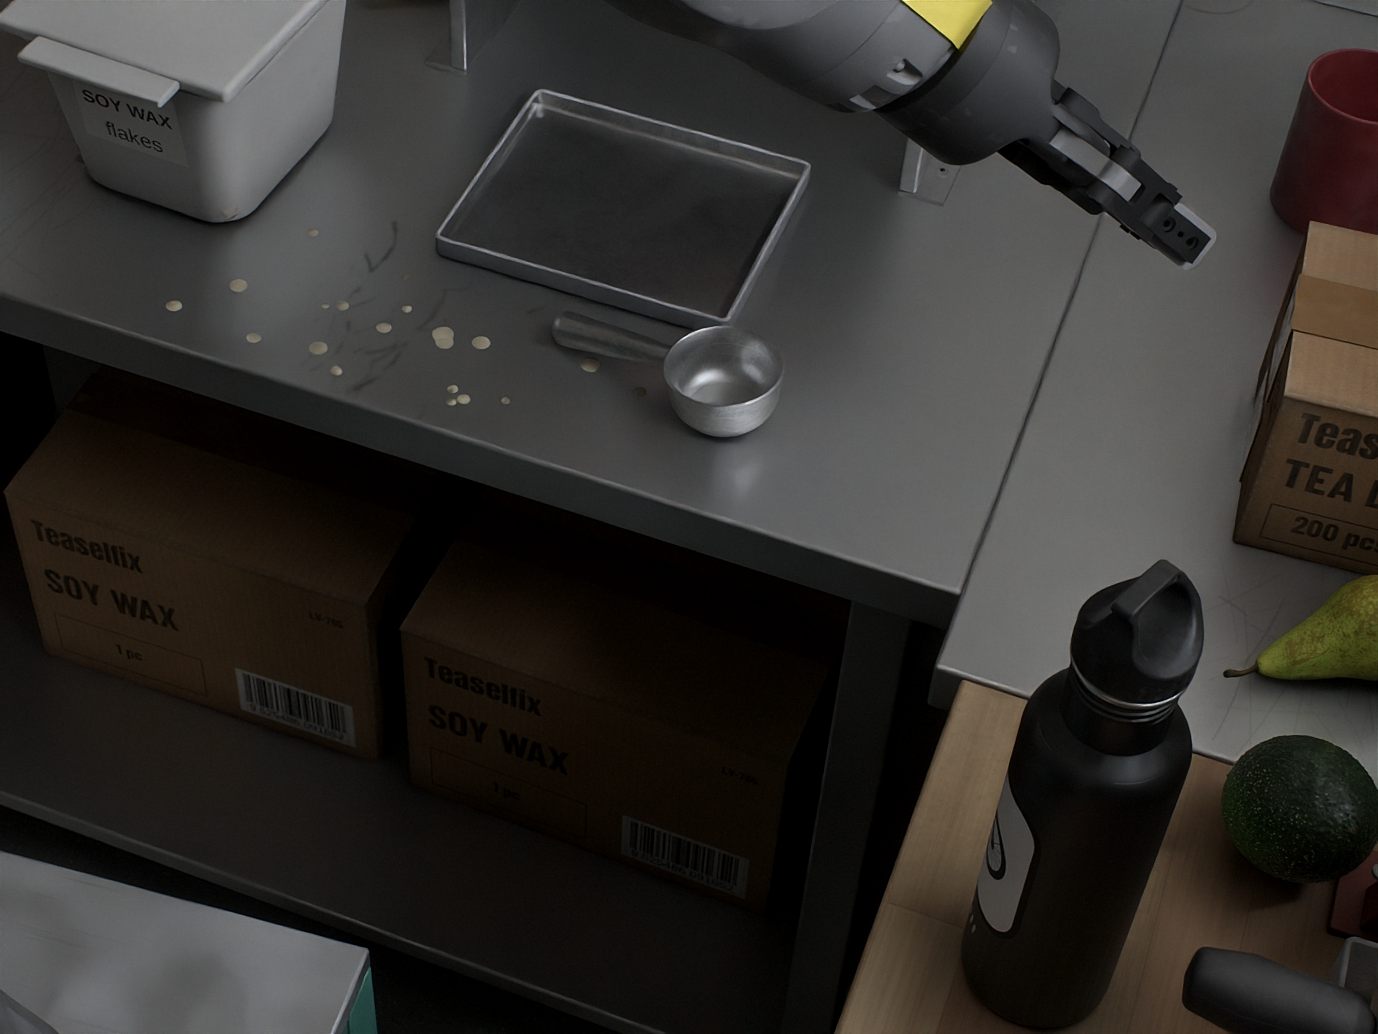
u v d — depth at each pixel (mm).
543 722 1782
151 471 1869
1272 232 1438
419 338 1329
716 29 829
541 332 1338
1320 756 1042
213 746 1948
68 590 1917
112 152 1371
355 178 1429
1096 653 853
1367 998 1040
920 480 1269
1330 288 1217
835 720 1411
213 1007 1141
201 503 1847
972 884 1082
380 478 1876
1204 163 1485
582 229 1399
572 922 1843
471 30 1494
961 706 1158
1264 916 1078
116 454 1880
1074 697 884
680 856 1840
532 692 1759
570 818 1864
